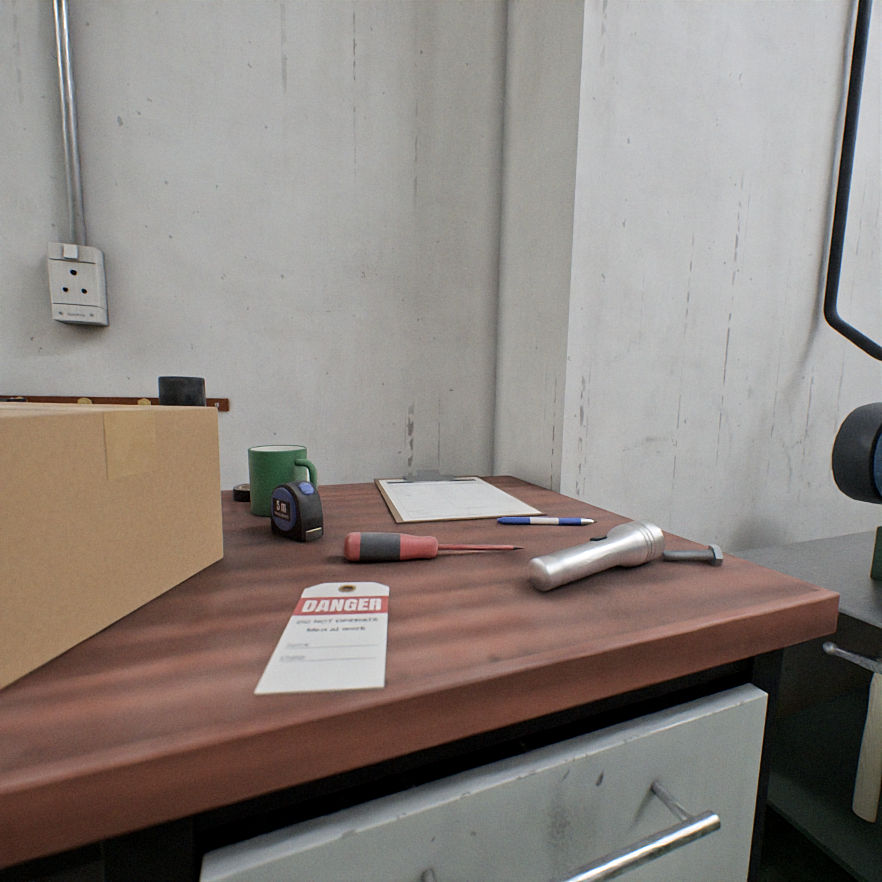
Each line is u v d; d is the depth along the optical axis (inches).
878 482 33.13
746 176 35.74
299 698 10.00
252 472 24.21
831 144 38.87
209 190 32.00
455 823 11.67
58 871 9.28
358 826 10.78
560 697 11.86
